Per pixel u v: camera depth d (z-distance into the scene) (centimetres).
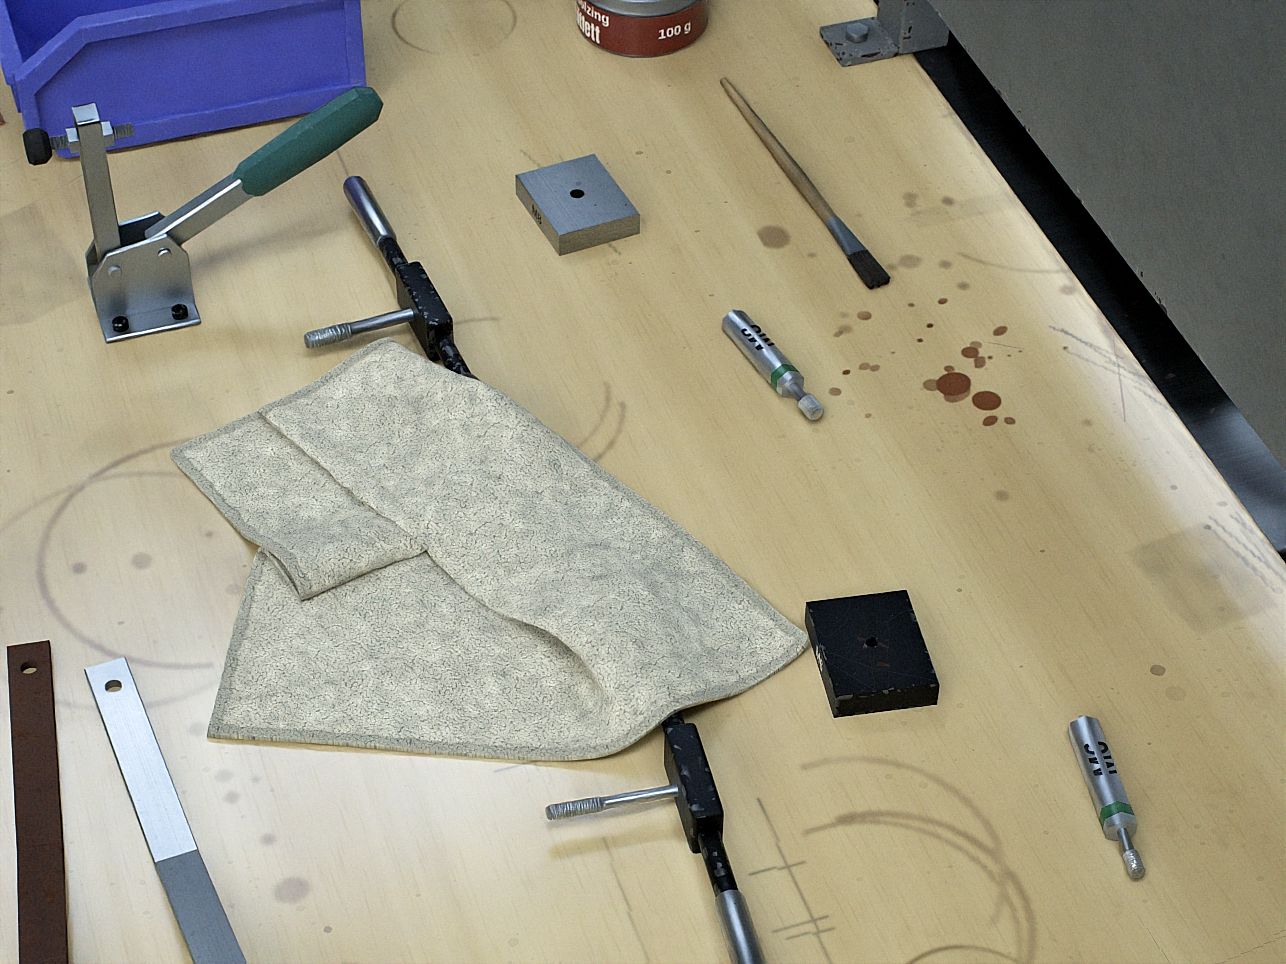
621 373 110.2
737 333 110.9
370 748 94.9
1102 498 105.0
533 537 101.6
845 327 112.6
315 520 102.9
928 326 112.6
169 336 111.6
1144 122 103.8
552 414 108.3
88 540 102.5
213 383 109.4
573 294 114.0
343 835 92.0
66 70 117.1
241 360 110.5
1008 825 92.7
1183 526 103.9
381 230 114.5
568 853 91.6
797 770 94.5
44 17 125.4
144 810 92.2
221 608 100.0
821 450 106.9
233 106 121.2
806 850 91.8
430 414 106.2
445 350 108.9
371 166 120.6
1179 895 90.6
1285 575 102.0
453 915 89.5
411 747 94.7
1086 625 99.9
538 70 126.4
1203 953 88.8
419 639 98.6
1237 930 89.5
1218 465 116.8
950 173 120.8
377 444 105.8
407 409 106.7
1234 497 105.2
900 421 108.2
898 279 115.0
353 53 121.4
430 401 106.5
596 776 94.1
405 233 117.0
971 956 88.6
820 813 93.0
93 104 106.1
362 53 121.6
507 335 111.9
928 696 96.4
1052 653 98.8
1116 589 101.3
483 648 98.3
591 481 104.9
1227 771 94.7
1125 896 90.5
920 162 121.3
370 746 94.8
